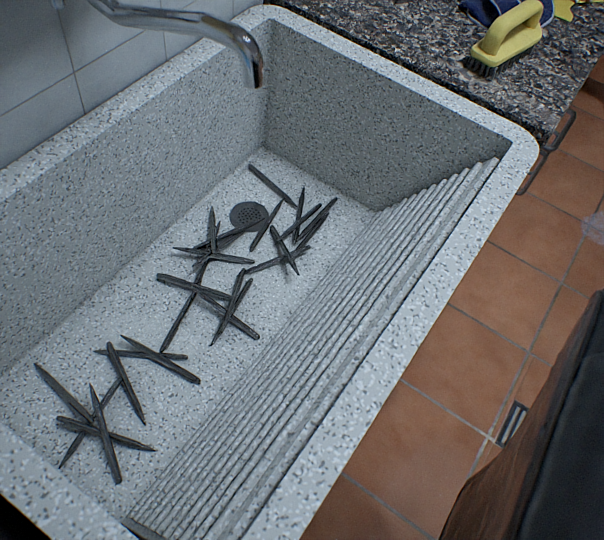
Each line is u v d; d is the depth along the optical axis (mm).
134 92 734
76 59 645
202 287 871
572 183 2037
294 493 474
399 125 863
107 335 826
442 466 1391
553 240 1866
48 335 810
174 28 504
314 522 1283
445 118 809
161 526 576
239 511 497
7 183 624
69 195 696
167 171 853
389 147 903
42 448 726
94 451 731
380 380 543
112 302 857
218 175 997
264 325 866
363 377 542
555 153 2121
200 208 982
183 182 909
